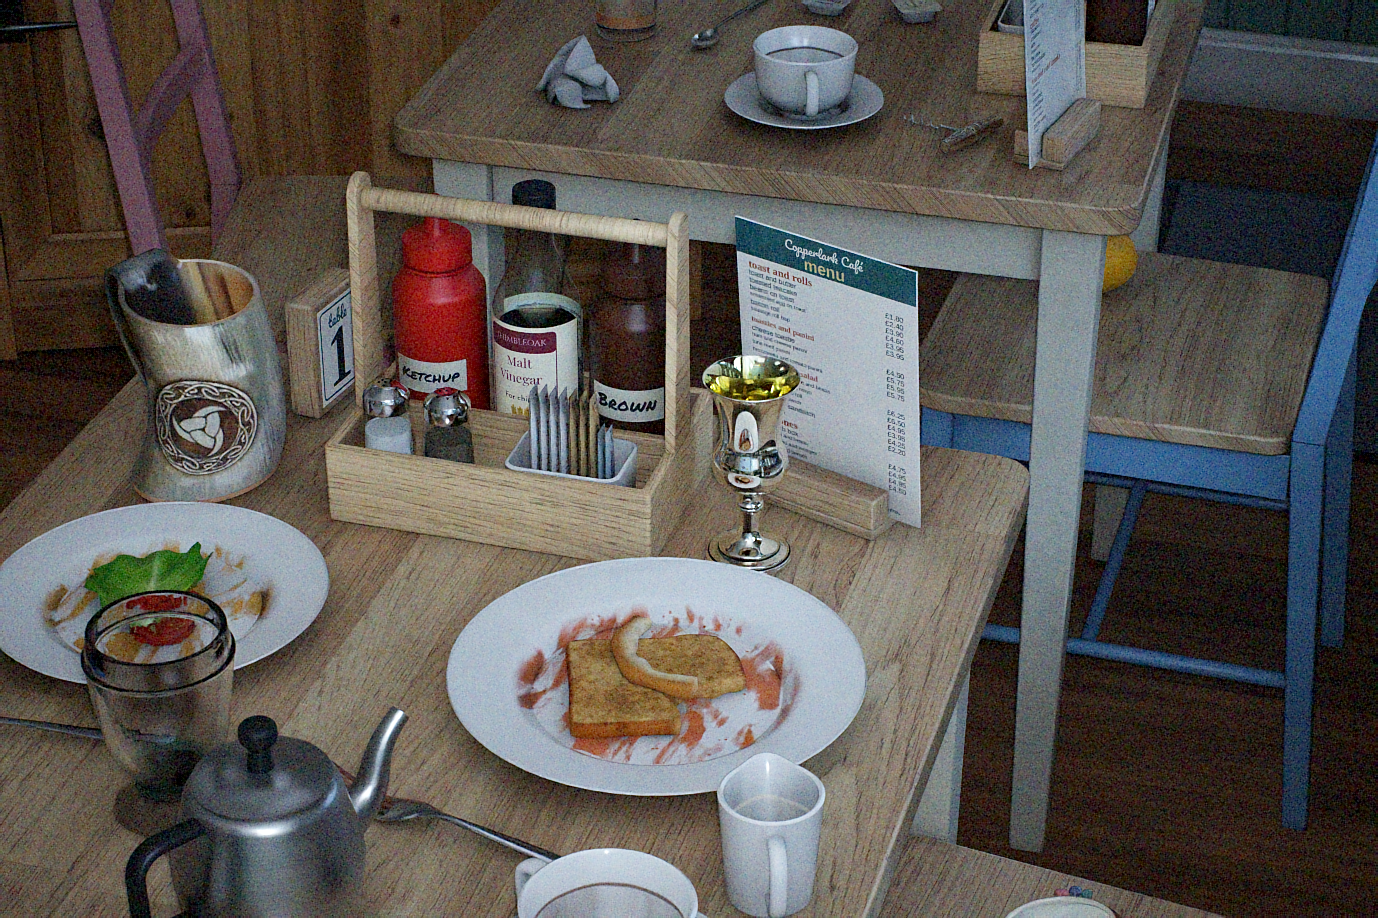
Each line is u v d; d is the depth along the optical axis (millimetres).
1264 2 4540
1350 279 2645
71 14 3621
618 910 1605
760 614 1898
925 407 2844
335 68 3703
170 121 3709
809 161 2587
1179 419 2779
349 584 1964
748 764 1661
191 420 2011
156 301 2054
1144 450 2802
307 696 1846
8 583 1927
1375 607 3319
